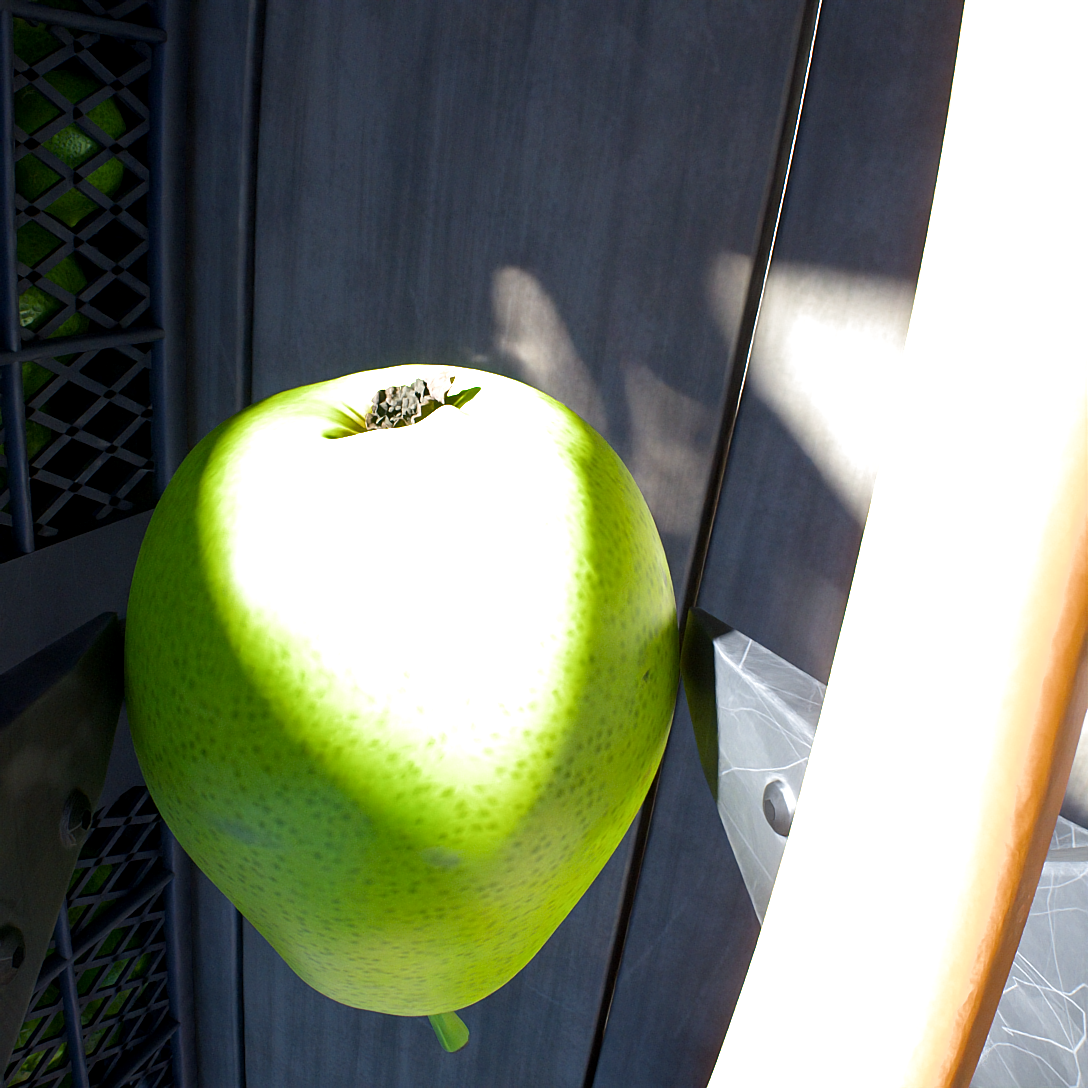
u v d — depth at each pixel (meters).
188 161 0.385
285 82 0.358
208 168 0.382
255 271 0.388
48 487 0.457
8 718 0.091
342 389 0.122
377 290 0.369
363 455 0.102
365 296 0.372
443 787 0.098
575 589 0.102
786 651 0.349
